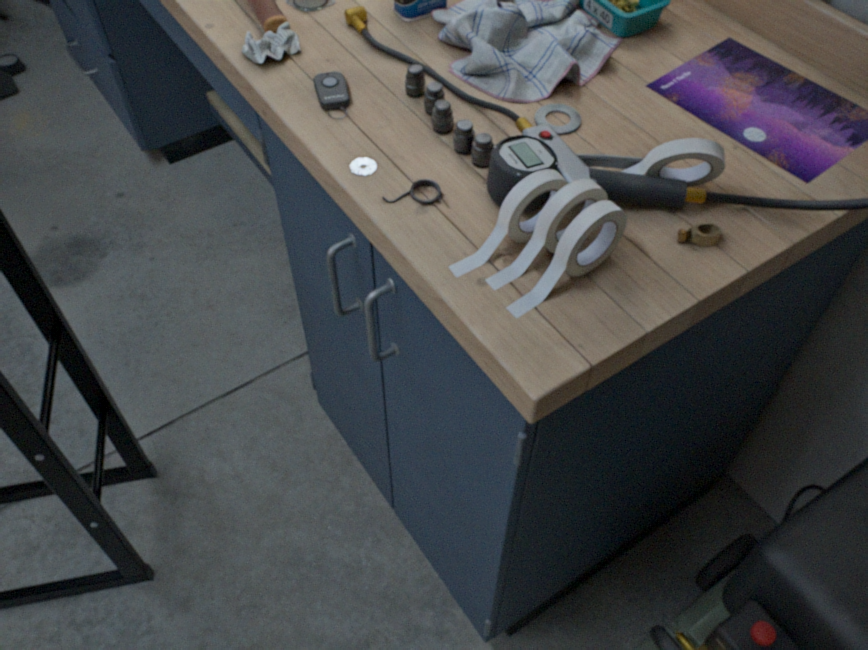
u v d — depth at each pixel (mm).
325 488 1644
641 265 818
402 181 896
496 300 789
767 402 1463
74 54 2435
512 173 820
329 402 1583
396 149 930
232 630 1469
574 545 1273
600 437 969
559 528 1147
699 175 866
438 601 1502
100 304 1947
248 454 1693
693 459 1354
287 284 1989
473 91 999
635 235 845
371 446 1442
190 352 1858
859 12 996
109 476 1619
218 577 1530
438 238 841
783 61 1038
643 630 1471
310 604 1498
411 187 876
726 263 820
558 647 1452
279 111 973
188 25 1130
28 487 1603
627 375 874
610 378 849
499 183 838
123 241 2078
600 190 786
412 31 1081
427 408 1053
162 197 2182
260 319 1920
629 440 1052
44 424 1153
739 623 1034
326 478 1659
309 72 1023
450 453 1057
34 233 2095
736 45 1060
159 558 1553
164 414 1754
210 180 2225
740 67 1029
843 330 1239
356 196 881
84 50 2219
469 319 774
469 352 796
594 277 808
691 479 1458
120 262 2033
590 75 1017
